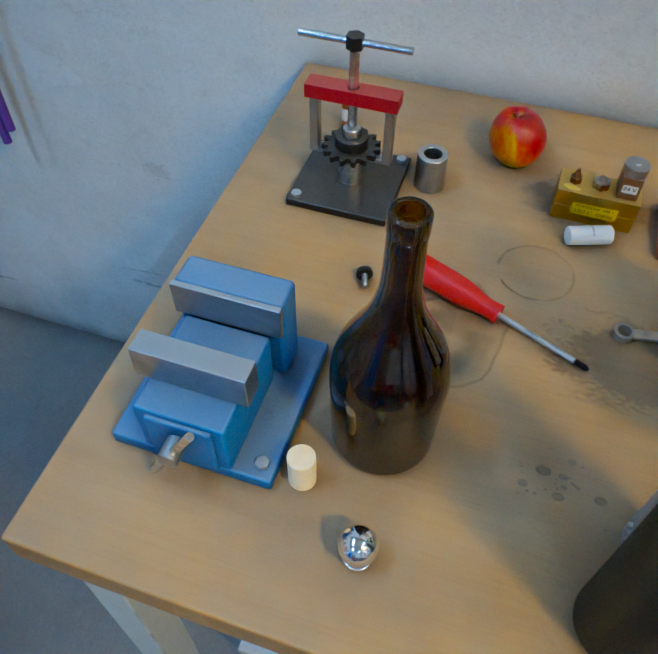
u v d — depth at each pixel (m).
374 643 0.504
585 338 0.681
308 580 0.533
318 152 0.849
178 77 1.106
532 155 0.812
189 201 1.319
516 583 0.531
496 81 0.935
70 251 1.578
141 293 1.611
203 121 1.158
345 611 0.519
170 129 1.196
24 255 1.655
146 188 1.331
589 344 0.676
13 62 1.198
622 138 0.883
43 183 1.424
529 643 0.504
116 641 1.351
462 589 0.529
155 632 0.764
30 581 1.424
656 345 0.675
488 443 0.608
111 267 1.572
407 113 0.917
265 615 0.517
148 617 0.729
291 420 0.607
